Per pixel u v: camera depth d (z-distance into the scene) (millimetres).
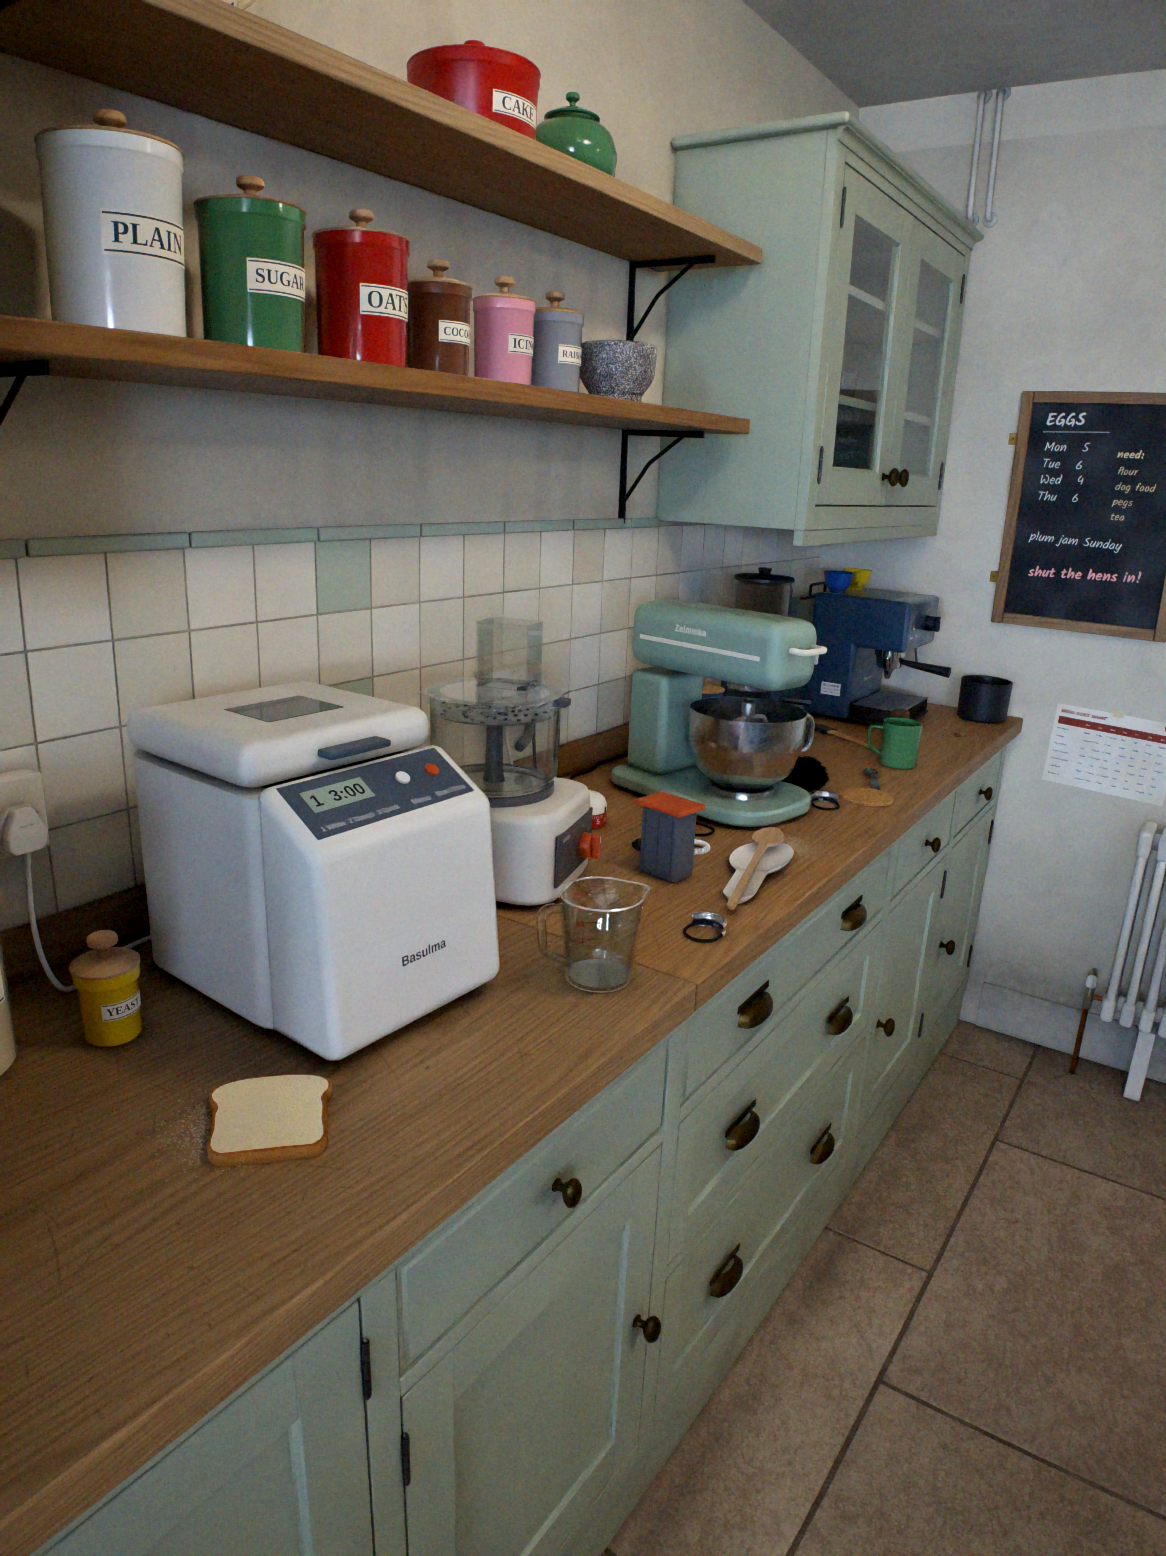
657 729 1839
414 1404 905
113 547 1107
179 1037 1015
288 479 1301
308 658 1378
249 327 1027
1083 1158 2304
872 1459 1555
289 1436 778
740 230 1840
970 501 2592
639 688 1853
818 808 1816
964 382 2534
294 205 1019
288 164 1203
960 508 2610
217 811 983
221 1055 988
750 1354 1751
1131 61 2113
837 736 2323
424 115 1086
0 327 775
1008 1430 1607
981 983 2859
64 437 1049
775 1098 1627
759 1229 1702
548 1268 1072
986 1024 2860
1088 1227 2080
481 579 1647
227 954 1029
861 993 1926
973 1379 1706
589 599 1918
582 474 1837
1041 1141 2364
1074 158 2279
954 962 2678
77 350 830
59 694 1092
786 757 1694
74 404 1050
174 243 911
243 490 1248
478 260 1506
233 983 1034
